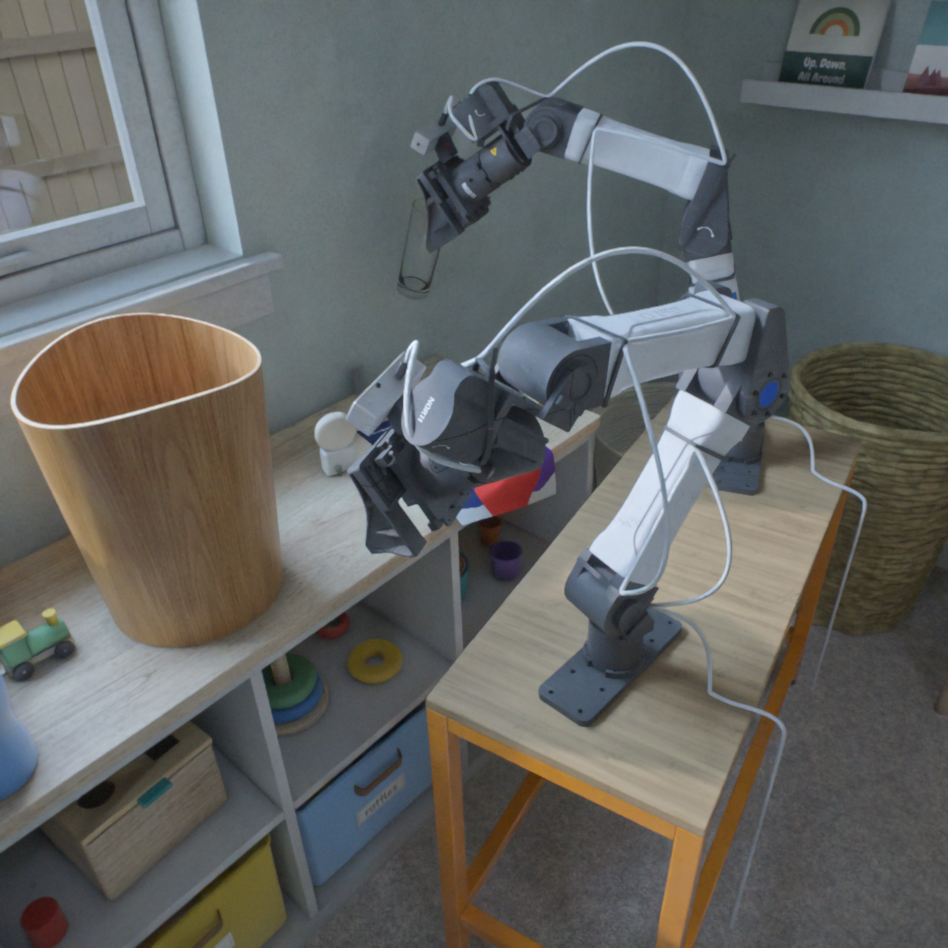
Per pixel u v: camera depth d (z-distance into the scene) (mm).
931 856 1346
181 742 1017
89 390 939
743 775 1330
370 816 1293
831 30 1593
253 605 948
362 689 1244
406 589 1285
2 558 1068
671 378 2233
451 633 1251
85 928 957
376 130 1277
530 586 1076
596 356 666
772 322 758
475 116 1111
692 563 1105
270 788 1071
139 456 770
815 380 1760
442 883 1129
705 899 1165
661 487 662
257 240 1187
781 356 791
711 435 817
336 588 1004
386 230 1365
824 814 1414
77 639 944
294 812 1096
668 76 1830
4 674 887
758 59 1737
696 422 826
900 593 1698
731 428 821
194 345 961
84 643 938
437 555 1184
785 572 1085
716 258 1123
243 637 939
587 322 699
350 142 1248
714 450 834
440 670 1271
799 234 1836
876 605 1708
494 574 1446
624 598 853
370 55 1220
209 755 1031
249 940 1160
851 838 1376
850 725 1567
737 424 824
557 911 1289
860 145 1677
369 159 1287
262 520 915
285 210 1204
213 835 1050
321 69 1166
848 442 1345
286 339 1289
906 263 1714
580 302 1886
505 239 1605
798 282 1885
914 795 1440
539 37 1477
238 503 865
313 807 1164
